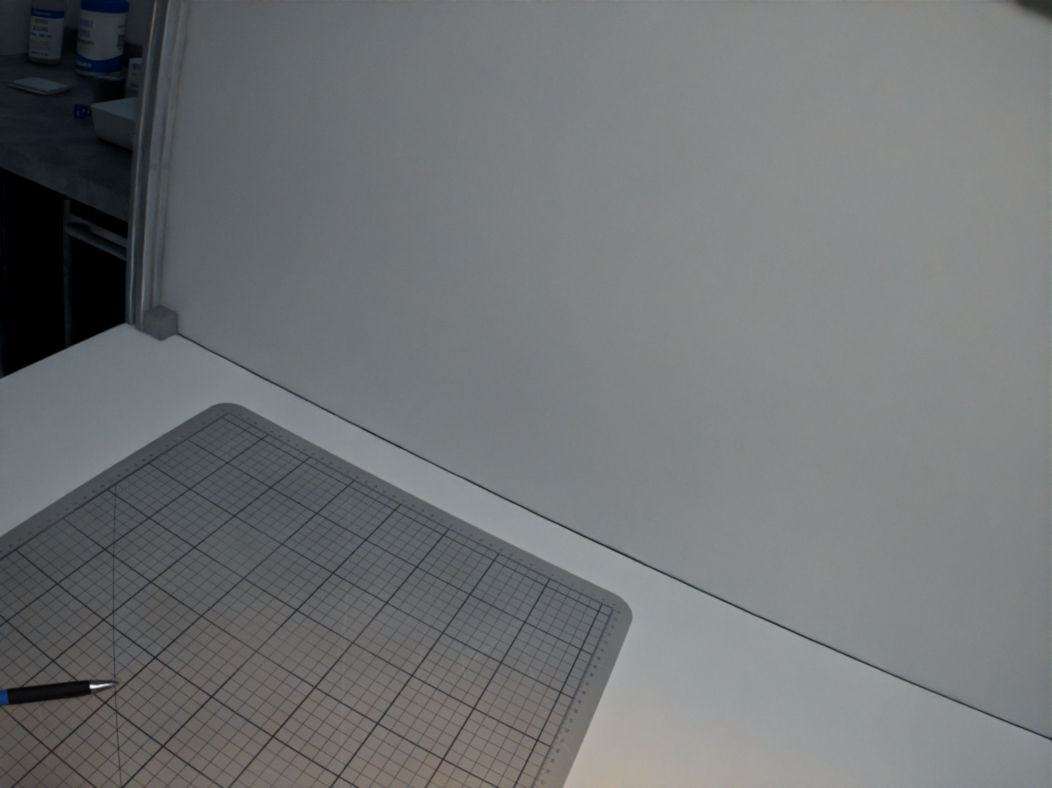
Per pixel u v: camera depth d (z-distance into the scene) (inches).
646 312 23.57
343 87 24.33
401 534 25.07
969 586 22.80
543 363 25.63
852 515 23.52
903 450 22.06
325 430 28.95
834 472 23.22
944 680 24.45
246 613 20.32
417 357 27.45
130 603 19.22
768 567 25.43
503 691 20.59
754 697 22.81
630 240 22.86
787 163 20.23
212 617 19.81
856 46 18.26
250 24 24.63
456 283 25.67
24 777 13.86
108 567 20.00
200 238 29.21
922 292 20.11
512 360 26.03
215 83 26.12
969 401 20.68
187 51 26.02
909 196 19.26
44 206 44.74
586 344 24.77
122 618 18.71
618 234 22.93
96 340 29.49
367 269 26.79
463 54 22.42
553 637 22.91
